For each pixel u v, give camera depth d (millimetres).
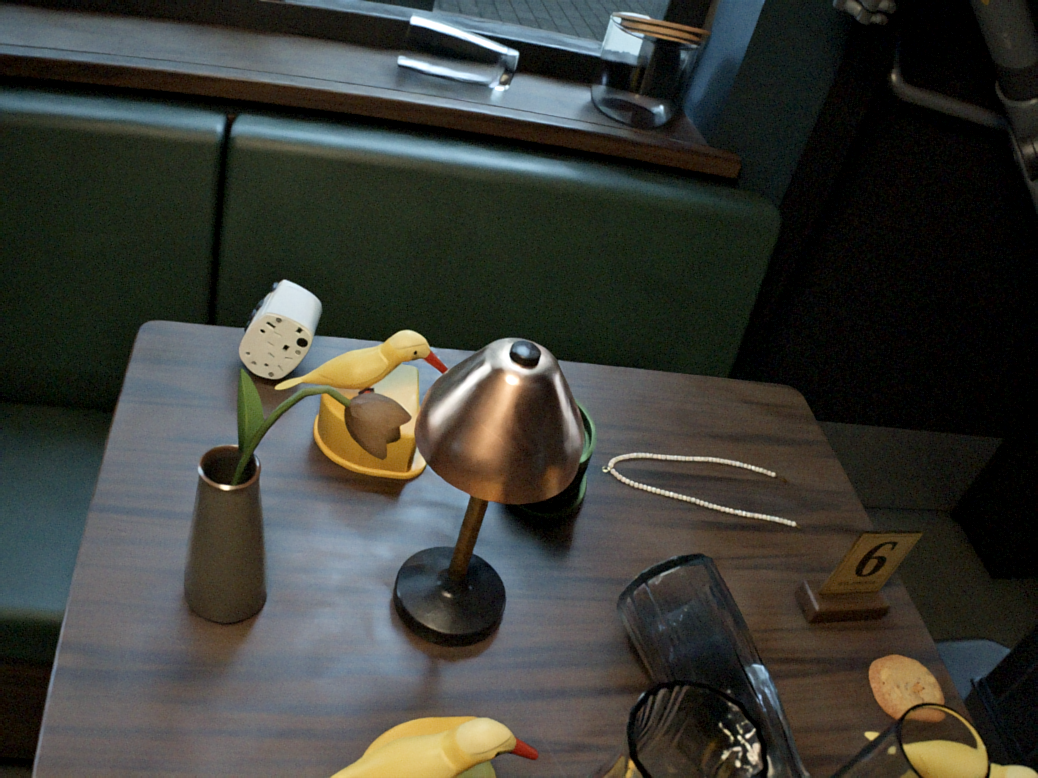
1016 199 1532
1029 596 1972
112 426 705
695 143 1149
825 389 1783
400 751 468
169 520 649
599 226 1093
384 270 1073
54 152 922
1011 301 1698
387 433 518
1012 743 1285
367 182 1012
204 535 549
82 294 1013
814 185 1208
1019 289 1680
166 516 651
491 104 1077
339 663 595
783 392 981
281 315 754
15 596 872
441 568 650
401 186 1022
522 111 1083
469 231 1067
